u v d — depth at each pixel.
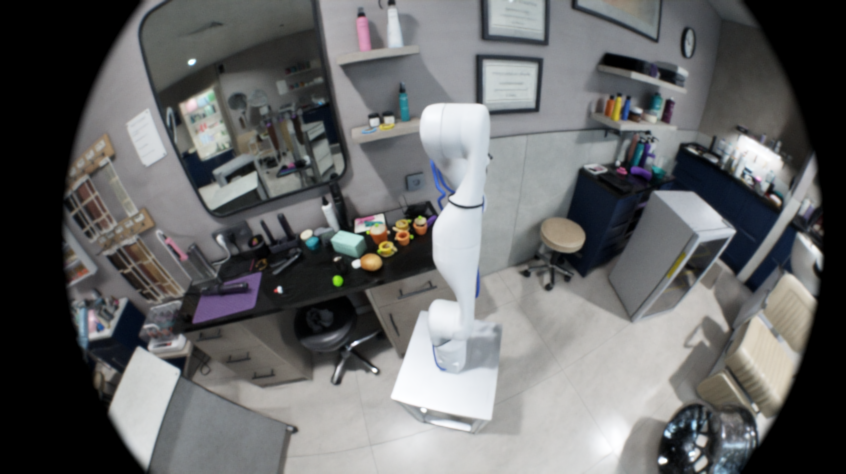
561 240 1.468
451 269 0.445
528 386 1.205
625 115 1.160
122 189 0.529
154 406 0.334
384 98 0.903
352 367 1.346
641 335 1.313
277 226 1.060
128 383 0.345
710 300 1.365
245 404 1.062
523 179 1.418
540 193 1.544
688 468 0.533
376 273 0.906
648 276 1.259
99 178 0.441
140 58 0.342
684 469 0.540
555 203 1.662
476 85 0.990
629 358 1.211
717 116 1.583
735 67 1.105
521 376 1.258
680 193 1.165
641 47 1.054
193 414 0.454
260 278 0.895
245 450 0.616
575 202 1.667
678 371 1.038
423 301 1.083
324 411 1.113
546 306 1.618
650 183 1.371
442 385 0.684
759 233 1.162
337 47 0.712
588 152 1.468
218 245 0.971
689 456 0.590
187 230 0.846
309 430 1.012
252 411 0.750
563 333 1.439
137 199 0.623
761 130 1.094
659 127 1.228
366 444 0.985
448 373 0.714
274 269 0.938
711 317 1.247
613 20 0.883
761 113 1.026
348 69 0.781
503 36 0.851
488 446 0.968
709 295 1.405
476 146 0.346
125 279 0.747
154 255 0.803
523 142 1.254
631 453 0.766
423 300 1.079
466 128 0.335
